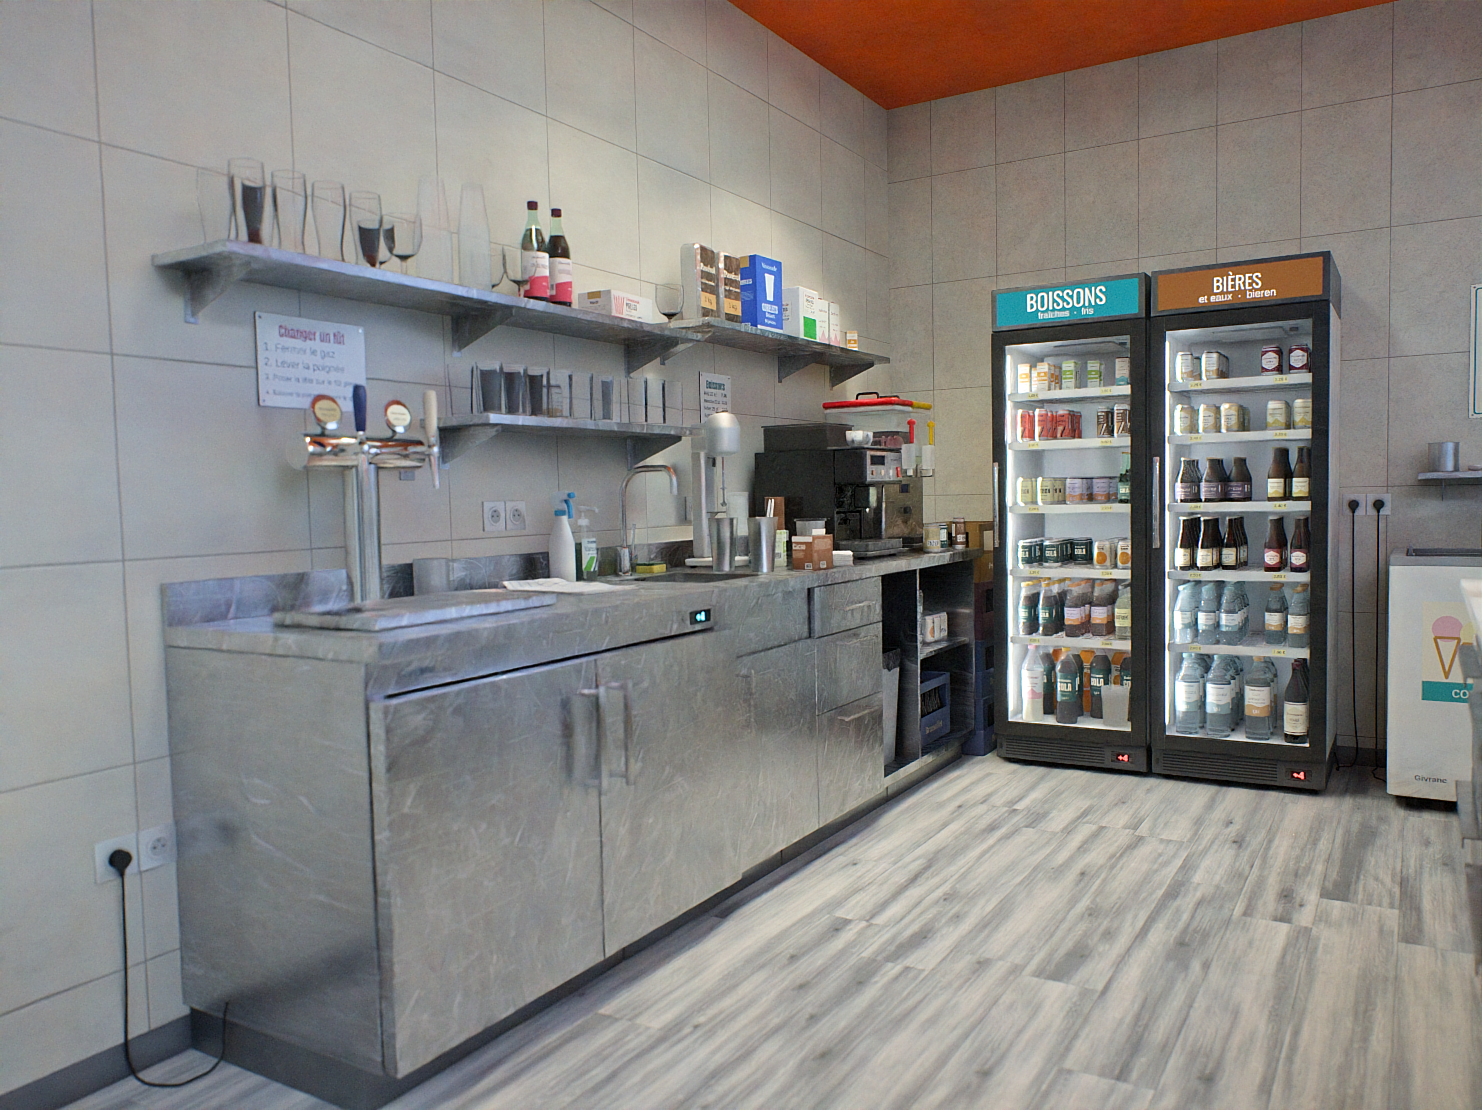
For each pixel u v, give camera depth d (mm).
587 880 2476
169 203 2318
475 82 3058
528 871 2311
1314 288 3946
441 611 2278
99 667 2207
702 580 3551
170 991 2341
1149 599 4377
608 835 2539
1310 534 4003
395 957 2013
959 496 5317
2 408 2050
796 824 3356
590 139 3482
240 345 2461
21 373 2077
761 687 3167
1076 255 4965
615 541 3615
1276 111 4521
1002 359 4537
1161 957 2724
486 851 2206
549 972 2371
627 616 2598
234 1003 2266
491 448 3128
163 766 2322
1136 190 4818
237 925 2244
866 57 4725
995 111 5111
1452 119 4218
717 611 3001
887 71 4888
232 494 2449
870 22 4373
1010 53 4717
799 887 3264
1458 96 4204
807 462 4097
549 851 2367
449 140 2980
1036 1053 2275
